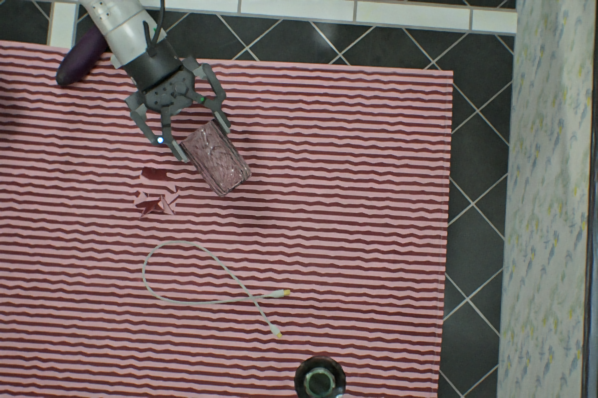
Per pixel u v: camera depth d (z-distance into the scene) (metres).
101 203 1.968
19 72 2.005
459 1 2.024
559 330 1.496
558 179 1.572
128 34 1.621
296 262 1.951
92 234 1.960
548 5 1.738
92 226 1.962
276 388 1.917
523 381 1.712
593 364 1.212
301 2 2.024
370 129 1.987
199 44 2.013
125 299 1.942
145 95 1.664
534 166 1.753
